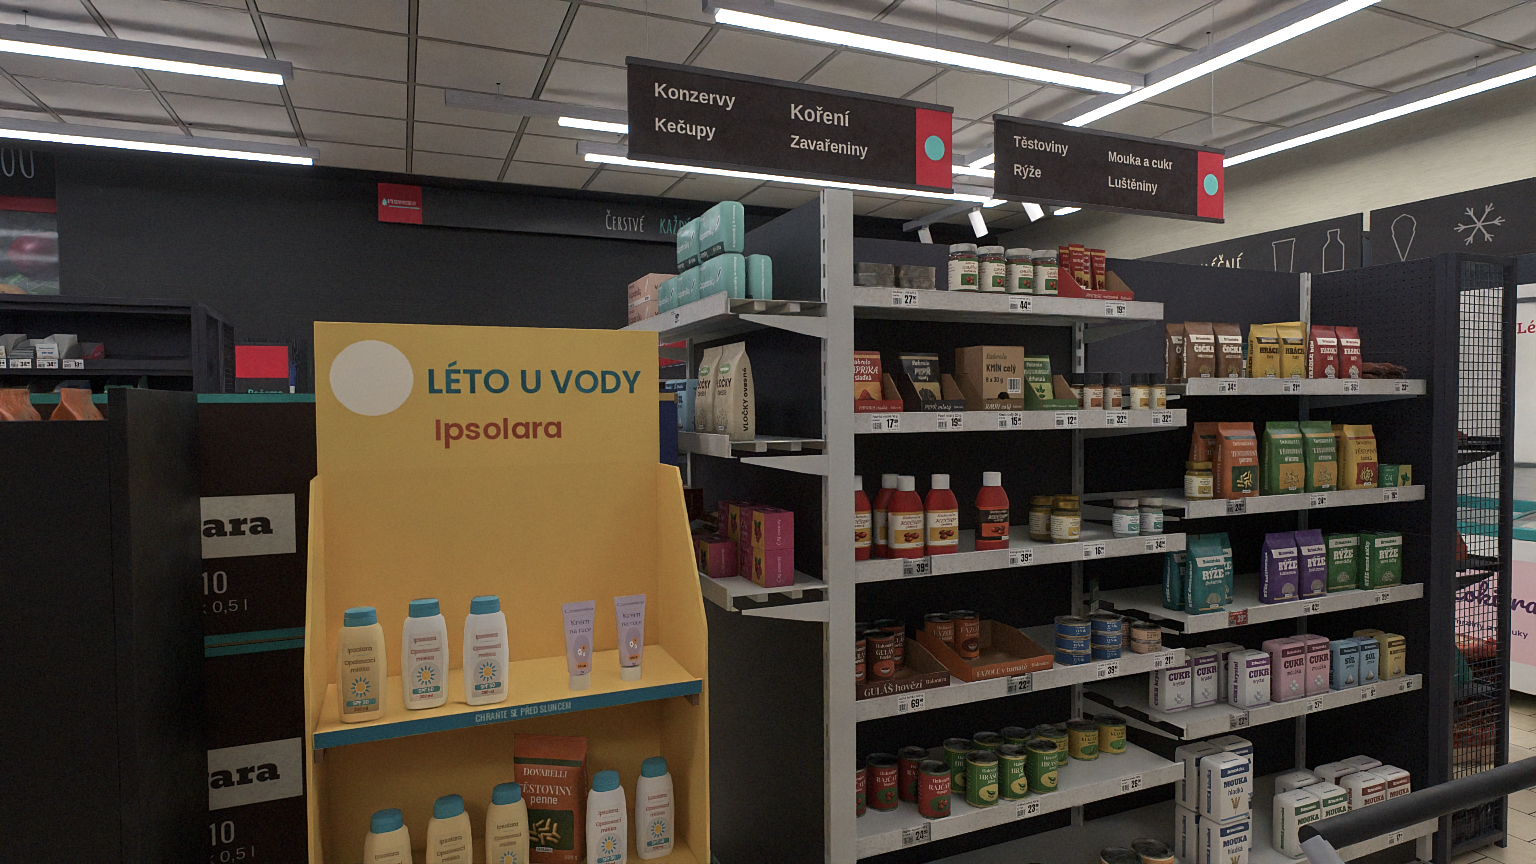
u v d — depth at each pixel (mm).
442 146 5358
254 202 5920
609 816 1448
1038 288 2157
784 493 1998
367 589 1499
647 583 1699
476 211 6374
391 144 5309
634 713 1695
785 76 4264
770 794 2112
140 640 1088
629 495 1680
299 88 4371
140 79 4236
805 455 1890
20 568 1018
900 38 3541
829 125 2741
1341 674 2522
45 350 3625
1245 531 2862
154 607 1152
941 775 1968
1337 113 4878
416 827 1541
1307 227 4679
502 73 4197
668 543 1633
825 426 1765
